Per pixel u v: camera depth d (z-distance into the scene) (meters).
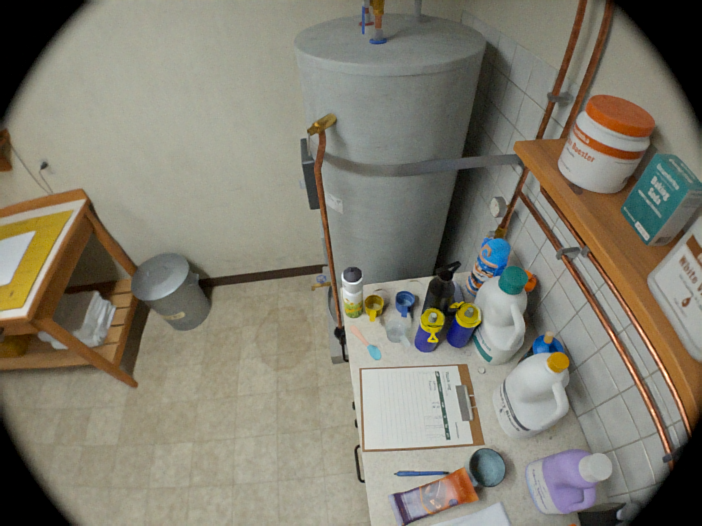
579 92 0.654
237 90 1.307
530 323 1.022
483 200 1.272
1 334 1.238
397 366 0.958
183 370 1.916
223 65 1.220
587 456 0.560
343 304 1.101
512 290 0.793
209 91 1.292
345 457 1.594
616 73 0.568
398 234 1.177
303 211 1.868
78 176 1.486
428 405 0.880
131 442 1.653
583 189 0.558
